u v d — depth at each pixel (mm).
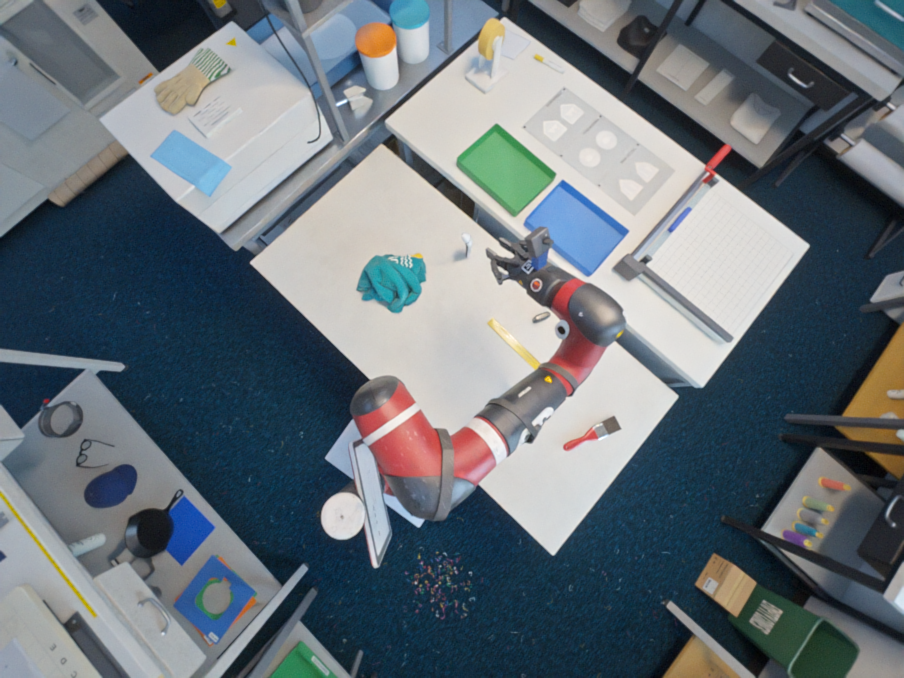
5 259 2043
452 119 1211
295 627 1529
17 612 853
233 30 1031
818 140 2110
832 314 2037
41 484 1625
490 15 1299
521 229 1136
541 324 1160
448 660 1685
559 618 1725
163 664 966
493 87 1238
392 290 1104
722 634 1717
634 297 1097
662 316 1087
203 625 1505
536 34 2390
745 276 1077
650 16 2184
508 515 1812
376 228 1217
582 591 1749
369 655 1685
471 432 515
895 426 1427
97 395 1706
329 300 1167
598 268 1114
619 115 1223
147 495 1623
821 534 1524
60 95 1757
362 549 1774
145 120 970
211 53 984
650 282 1077
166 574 1561
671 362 1068
